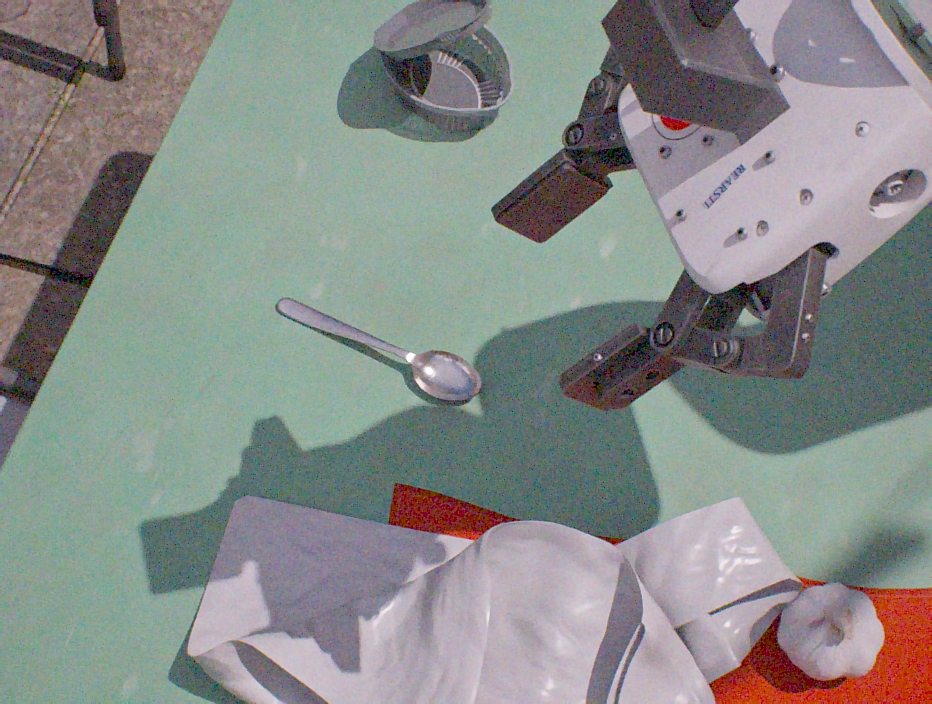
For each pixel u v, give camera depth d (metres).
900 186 0.516
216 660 0.770
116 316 0.914
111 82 1.935
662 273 0.924
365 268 0.928
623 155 0.605
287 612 0.816
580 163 0.596
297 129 0.980
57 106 1.923
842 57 0.511
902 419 0.874
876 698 0.795
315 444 0.871
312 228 0.943
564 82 0.996
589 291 0.918
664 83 0.476
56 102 1.921
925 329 0.903
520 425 0.875
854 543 0.837
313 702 0.784
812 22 0.522
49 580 0.832
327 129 0.980
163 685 0.803
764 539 0.798
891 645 0.808
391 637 0.801
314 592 0.820
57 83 1.936
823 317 0.907
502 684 0.780
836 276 0.542
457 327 0.907
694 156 0.542
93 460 0.867
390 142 0.974
